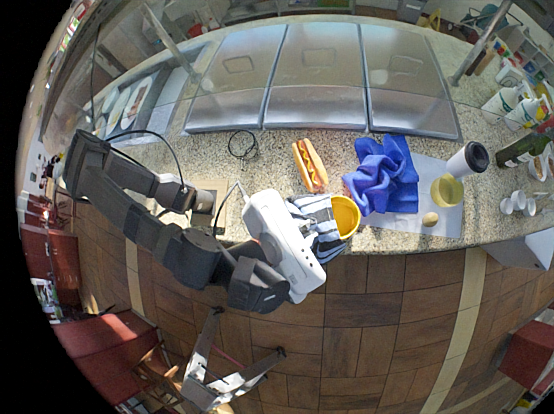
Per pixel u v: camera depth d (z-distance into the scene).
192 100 0.610
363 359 1.094
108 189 0.124
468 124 0.559
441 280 1.234
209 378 0.983
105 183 0.122
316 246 0.462
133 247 1.323
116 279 1.206
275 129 0.561
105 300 1.085
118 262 1.267
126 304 1.132
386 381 1.005
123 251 1.305
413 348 1.091
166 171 0.545
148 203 0.519
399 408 0.857
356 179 0.487
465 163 0.415
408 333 1.137
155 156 0.562
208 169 0.540
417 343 1.102
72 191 0.086
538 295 1.018
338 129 0.555
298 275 0.286
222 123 0.549
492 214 0.482
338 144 0.546
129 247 1.321
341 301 1.236
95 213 1.415
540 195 0.437
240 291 0.168
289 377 1.049
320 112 0.545
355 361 1.091
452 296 1.190
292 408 0.917
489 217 0.480
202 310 1.204
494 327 1.034
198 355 0.625
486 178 0.511
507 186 0.501
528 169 0.513
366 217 0.497
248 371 0.731
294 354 1.121
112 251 1.295
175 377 0.909
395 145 0.497
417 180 0.496
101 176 0.121
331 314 1.212
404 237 0.481
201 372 0.512
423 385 0.941
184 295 1.231
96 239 1.319
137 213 0.141
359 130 0.553
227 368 1.048
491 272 1.204
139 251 1.315
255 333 1.169
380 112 0.541
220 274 0.195
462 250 1.281
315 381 1.037
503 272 1.187
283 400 0.954
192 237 0.172
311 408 0.921
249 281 0.177
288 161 0.538
